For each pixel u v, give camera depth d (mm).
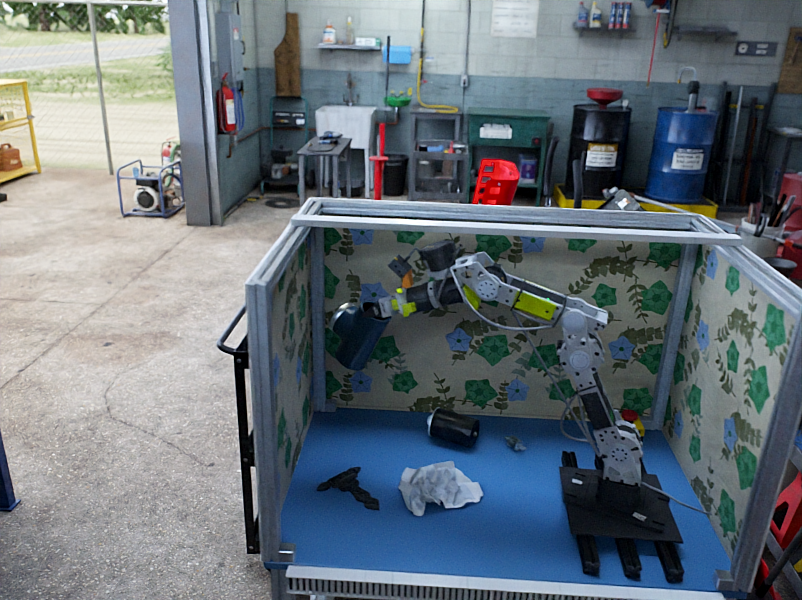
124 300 4449
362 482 1624
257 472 1299
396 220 1486
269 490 1321
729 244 1443
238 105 6441
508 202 3528
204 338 3968
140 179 6054
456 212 1683
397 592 1352
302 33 7101
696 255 1684
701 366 1623
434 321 1819
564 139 7333
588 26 6904
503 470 1684
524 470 1687
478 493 1595
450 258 1432
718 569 1398
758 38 6854
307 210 1606
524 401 1894
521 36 6977
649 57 6981
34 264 5017
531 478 1658
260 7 7033
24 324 4068
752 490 1282
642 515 1475
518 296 1391
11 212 6258
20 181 7372
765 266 1325
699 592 1343
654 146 6926
